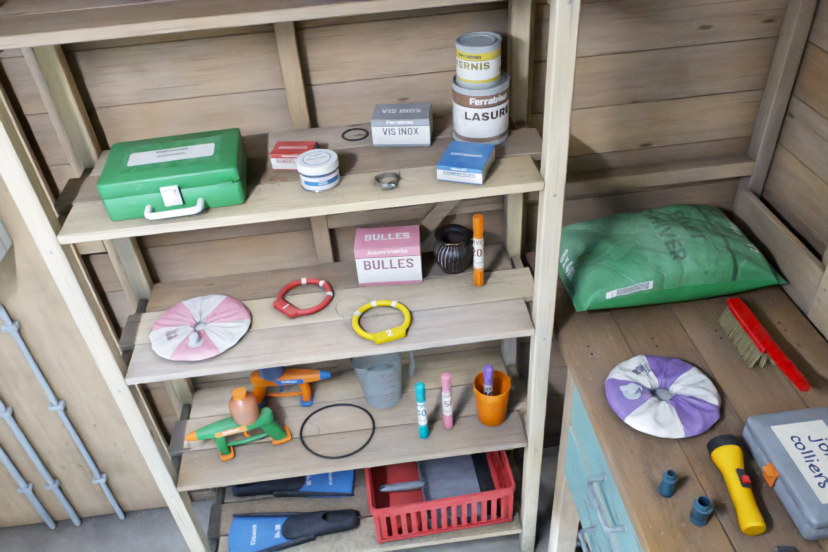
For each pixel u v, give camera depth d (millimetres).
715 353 1423
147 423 1523
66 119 1363
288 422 1797
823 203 1490
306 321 1526
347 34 1403
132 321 1567
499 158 1310
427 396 1836
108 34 995
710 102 1589
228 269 1735
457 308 1527
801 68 1509
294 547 1944
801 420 1207
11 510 2136
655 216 1595
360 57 1436
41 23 1022
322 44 1410
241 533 1969
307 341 1474
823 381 1345
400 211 1627
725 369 1387
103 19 1018
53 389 1838
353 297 1581
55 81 1315
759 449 1192
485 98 1287
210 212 1223
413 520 1885
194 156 1233
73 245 1575
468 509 1993
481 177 1225
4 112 1072
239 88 1449
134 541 2139
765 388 1341
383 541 1923
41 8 1089
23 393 1836
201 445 1756
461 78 1287
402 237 1565
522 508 1904
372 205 1223
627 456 1238
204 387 1985
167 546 2118
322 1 1019
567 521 1809
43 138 1471
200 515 2197
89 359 1786
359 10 1012
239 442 1716
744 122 1632
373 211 1619
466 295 1559
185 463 1715
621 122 1596
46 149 1487
